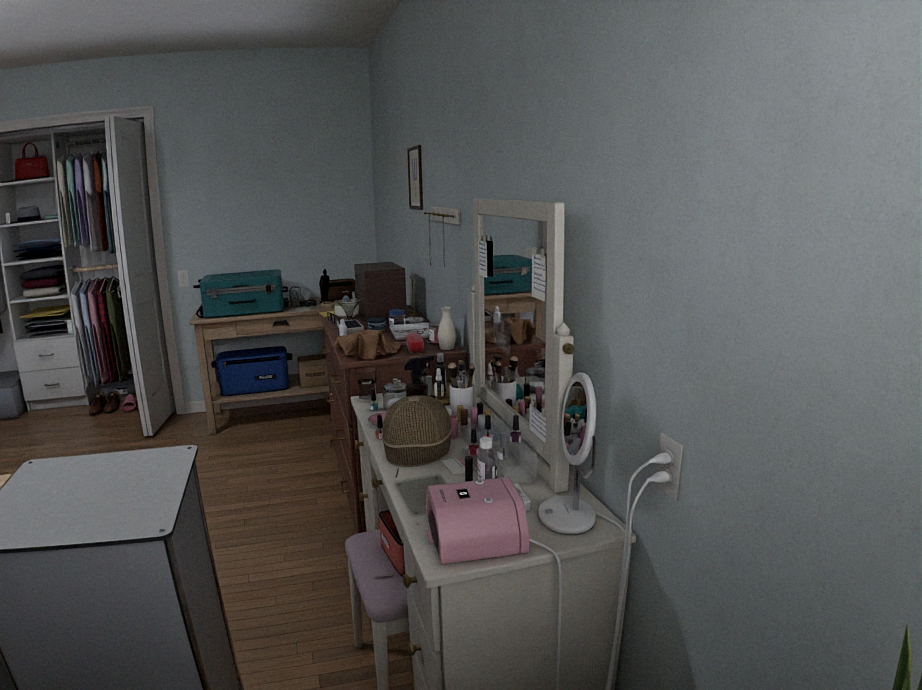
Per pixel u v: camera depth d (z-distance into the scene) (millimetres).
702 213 969
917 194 591
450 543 1146
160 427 3847
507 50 1671
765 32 772
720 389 970
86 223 3854
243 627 2011
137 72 3487
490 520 1173
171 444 3577
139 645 1100
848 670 717
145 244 3713
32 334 4170
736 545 951
